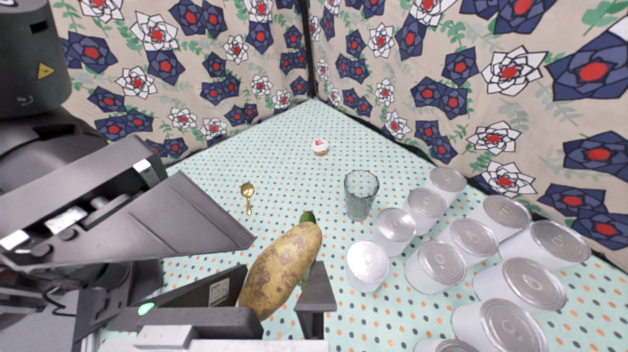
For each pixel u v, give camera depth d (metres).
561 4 0.307
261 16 0.692
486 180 0.553
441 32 0.460
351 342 0.382
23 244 0.089
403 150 0.706
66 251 0.096
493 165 0.522
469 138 0.519
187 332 0.079
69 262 0.086
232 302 0.158
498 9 0.378
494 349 0.285
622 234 0.390
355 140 0.774
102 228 0.105
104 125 0.631
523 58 0.368
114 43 0.547
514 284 0.326
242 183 0.695
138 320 0.090
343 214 0.567
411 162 0.665
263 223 0.579
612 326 0.354
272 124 0.919
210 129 0.842
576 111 0.356
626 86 0.303
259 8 0.675
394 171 0.648
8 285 1.008
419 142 0.690
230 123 0.856
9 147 0.109
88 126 0.143
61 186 0.099
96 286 0.439
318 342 0.073
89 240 0.101
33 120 0.118
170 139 0.761
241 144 0.846
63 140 0.124
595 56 0.316
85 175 0.104
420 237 0.498
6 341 1.081
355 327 0.397
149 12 0.550
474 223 0.400
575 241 0.357
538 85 0.381
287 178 0.685
